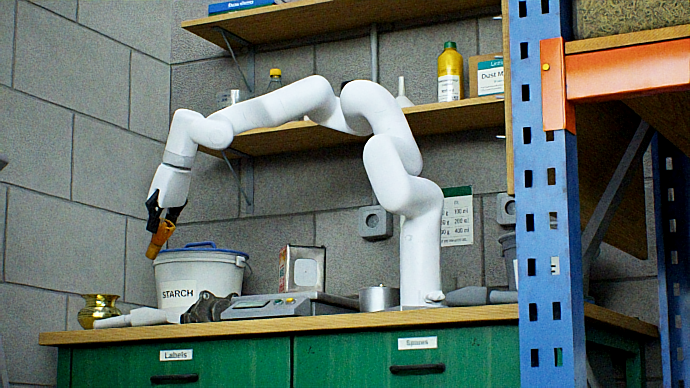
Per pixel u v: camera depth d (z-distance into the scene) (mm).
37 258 3468
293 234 3806
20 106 3468
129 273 3818
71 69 3672
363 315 2966
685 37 2178
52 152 3565
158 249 3344
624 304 3340
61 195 3581
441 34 3708
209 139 3252
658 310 3300
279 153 3875
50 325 3488
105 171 3764
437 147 3651
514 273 3167
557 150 2237
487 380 2855
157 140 4008
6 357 3327
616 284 3359
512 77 2297
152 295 3907
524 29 2303
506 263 3211
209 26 3805
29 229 3452
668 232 3148
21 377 3369
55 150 3577
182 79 4079
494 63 3419
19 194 3430
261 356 3115
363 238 3703
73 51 3688
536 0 2303
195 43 4082
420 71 3716
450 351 2905
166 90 4078
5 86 3423
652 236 3340
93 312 3395
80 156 3670
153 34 4045
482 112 3433
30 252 3446
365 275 3679
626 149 2951
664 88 2181
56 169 3573
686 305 3099
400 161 3070
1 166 2891
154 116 4007
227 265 3600
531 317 2262
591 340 2906
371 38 3770
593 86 2233
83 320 3405
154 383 3234
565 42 2279
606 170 2790
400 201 3038
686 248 3123
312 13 3701
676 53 2179
